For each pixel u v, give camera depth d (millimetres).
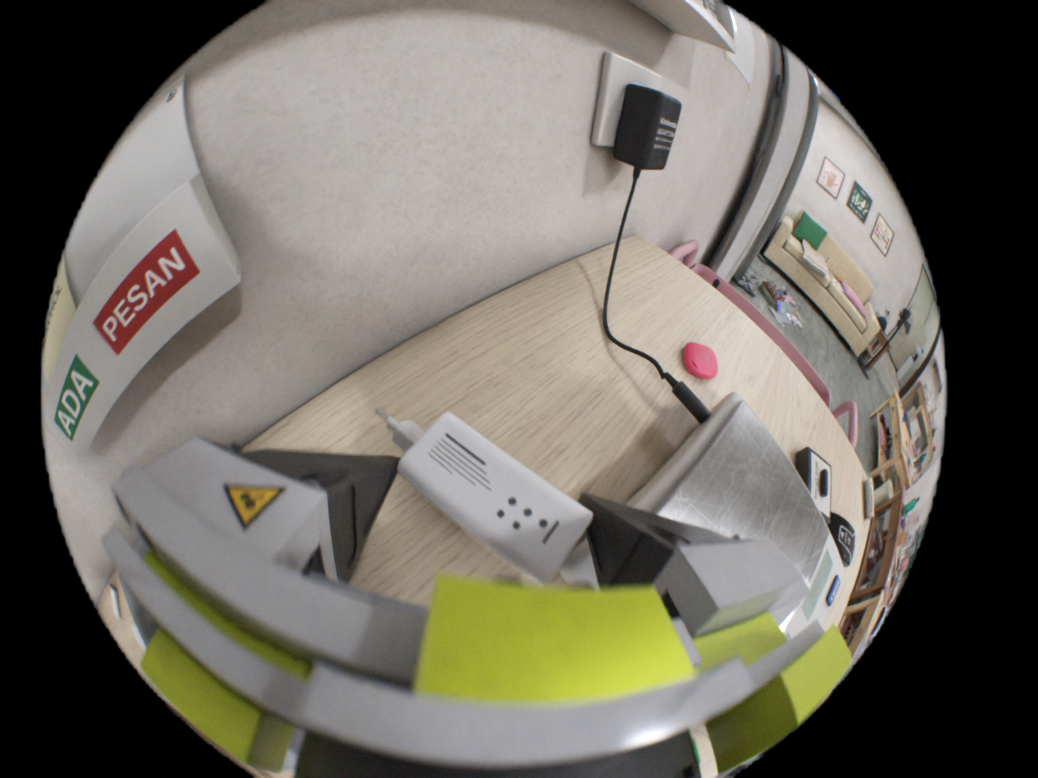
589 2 51
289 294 125
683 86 141
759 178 397
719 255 640
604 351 206
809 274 1654
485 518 92
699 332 223
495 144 132
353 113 78
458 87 92
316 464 70
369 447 165
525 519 91
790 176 811
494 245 198
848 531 100
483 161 138
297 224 102
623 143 158
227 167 59
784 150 268
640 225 308
